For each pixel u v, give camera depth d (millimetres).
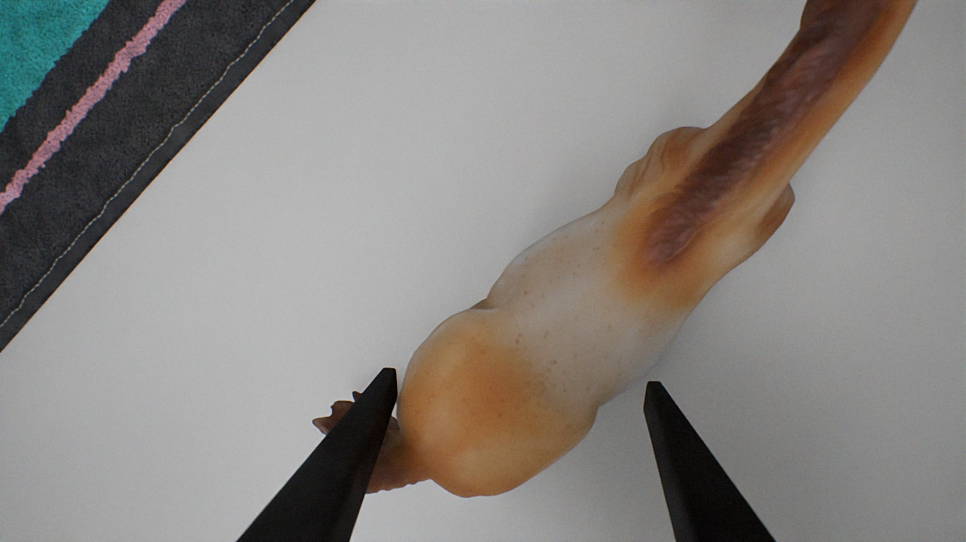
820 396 267
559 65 269
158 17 280
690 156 145
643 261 149
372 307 284
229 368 292
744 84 262
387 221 280
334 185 282
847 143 260
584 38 267
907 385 264
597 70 267
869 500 268
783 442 270
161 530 301
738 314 268
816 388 267
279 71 281
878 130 258
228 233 288
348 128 279
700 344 271
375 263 282
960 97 254
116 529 303
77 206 290
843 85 121
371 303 284
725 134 136
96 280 296
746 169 130
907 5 116
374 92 277
